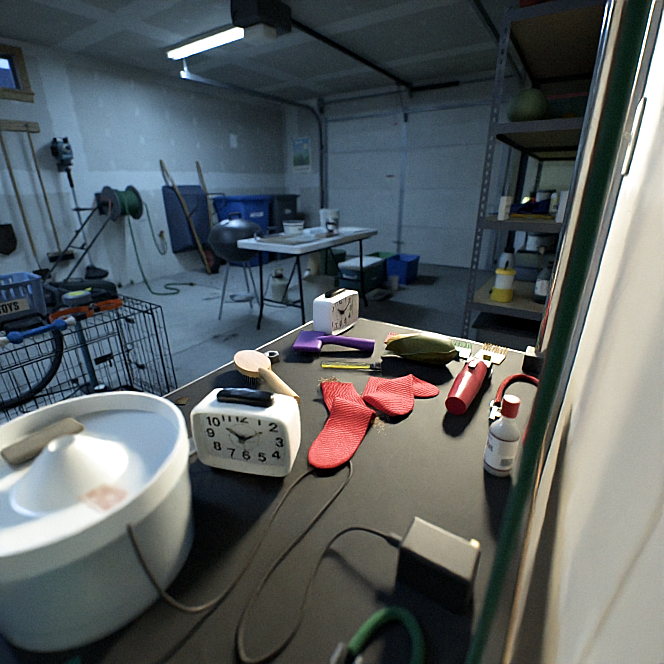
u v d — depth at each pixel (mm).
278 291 3652
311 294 3074
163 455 339
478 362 654
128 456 342
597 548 256
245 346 2706
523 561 350
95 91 3740
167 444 353
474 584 327
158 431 372
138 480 311
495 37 2719
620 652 168
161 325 3137
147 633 292
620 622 179
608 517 249
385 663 272
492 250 4854
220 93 4994
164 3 2611
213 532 381
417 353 712
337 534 368
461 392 566
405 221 5400
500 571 218
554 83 2495
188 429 546
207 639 288
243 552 360
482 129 4464
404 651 279
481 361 661
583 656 221
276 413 423
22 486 296
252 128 5593
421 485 439
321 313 845
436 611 306
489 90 4331
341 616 304
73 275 3936
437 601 314
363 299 3784
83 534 243
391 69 4252
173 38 3248
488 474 454
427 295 3897
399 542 340
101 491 297
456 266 5192
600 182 133
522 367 705
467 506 409
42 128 3435
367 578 334
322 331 863
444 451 495
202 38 3191
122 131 4048
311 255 4275
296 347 768
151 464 329
